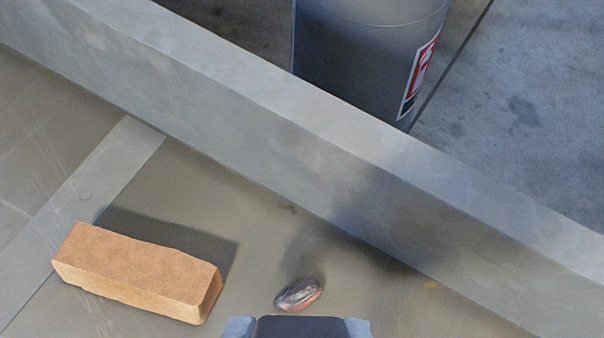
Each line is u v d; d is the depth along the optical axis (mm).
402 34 620
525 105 1289
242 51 279
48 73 350
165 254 288
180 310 286
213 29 1290
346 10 595
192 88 288
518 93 1299
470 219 260
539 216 261
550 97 1303
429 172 264
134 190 327
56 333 295
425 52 675
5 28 337
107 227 318
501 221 258
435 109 1264
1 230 312
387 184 270
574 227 260
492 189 263
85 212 319
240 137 303
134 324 300
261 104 270
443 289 322
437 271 313
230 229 324
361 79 678
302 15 647
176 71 282
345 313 312
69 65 334
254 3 1327
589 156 1254
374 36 618
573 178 1230
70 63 332
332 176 289
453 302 320
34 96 344
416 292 320
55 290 303
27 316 297
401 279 322
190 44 278
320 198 313
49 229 314
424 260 311
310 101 272
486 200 261
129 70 304
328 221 331
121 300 299
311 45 667
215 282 292
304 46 681
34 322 296
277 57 1278
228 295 310
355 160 267
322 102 273
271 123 278
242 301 309
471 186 263
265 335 120
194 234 321
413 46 646
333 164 279
